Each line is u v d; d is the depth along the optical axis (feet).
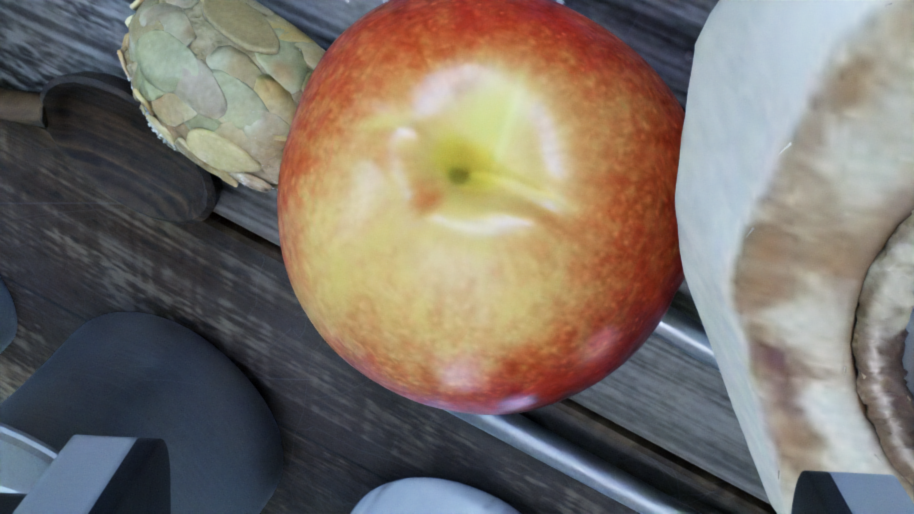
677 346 0.970
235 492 1.252
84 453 0.358
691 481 1.109
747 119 0.538
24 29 1.153
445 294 0.735
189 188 1.141
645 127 0.755
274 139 0.941
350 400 1.255
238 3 0.977
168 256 1.251
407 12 0.773
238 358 1.297
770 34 0.515
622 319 0.766
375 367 0.791
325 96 0.773
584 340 0.760
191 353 1.259
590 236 0.735
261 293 1.220
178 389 1.237
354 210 0.741
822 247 0.538
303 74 0.954
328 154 0.755
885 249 0.530
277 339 1.251
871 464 0.594
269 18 0.975
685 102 0.892
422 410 1.215
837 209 0.525
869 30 0.473
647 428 1.095
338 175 0.748
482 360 0.755
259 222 1.163
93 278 1.328
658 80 0.795
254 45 0.950
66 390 1.222
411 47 0.753
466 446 1.217
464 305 0.735
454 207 0.731
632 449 1.118
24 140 1.246
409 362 0.768
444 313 0.739
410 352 0.762
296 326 1.226
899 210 0.514
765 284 0.561
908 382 0.609
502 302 0.734
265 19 0.971
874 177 0.509
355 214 0.741
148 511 0.362
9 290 1.412
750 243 0.553
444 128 0.742
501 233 0.725
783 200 0.532
